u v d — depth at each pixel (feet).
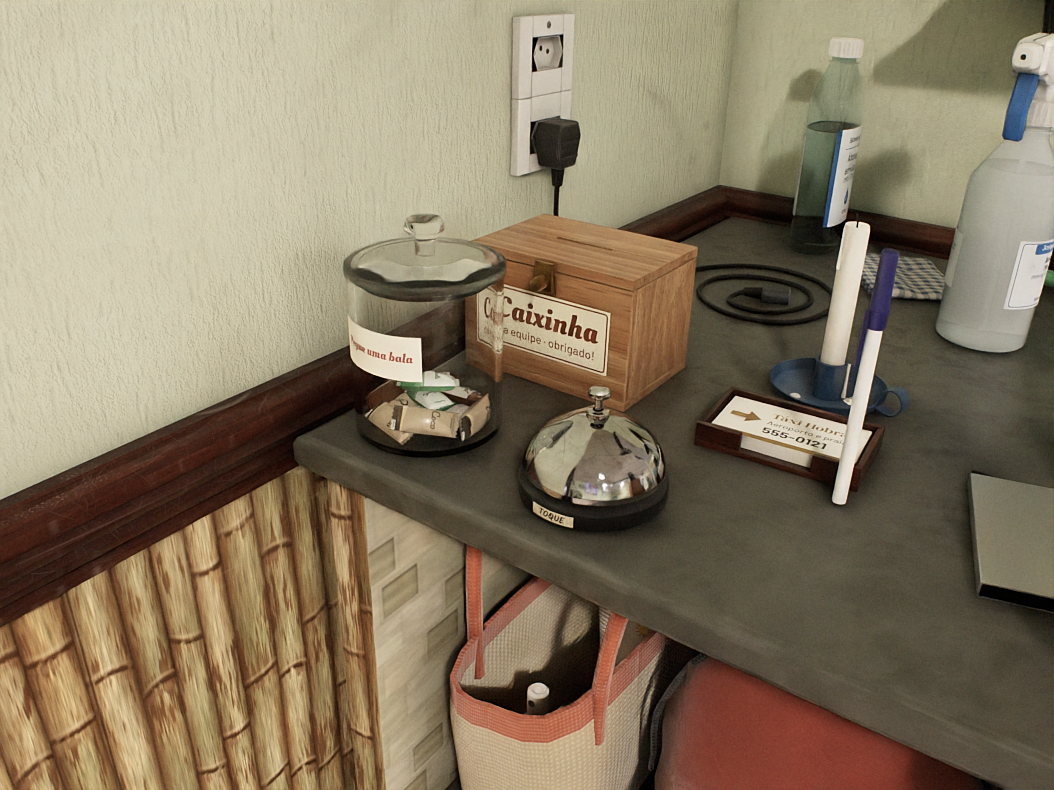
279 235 1.829
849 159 2.911
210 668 1.993
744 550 1.555
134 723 1.855
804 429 1.858
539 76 2.343
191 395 1.762
